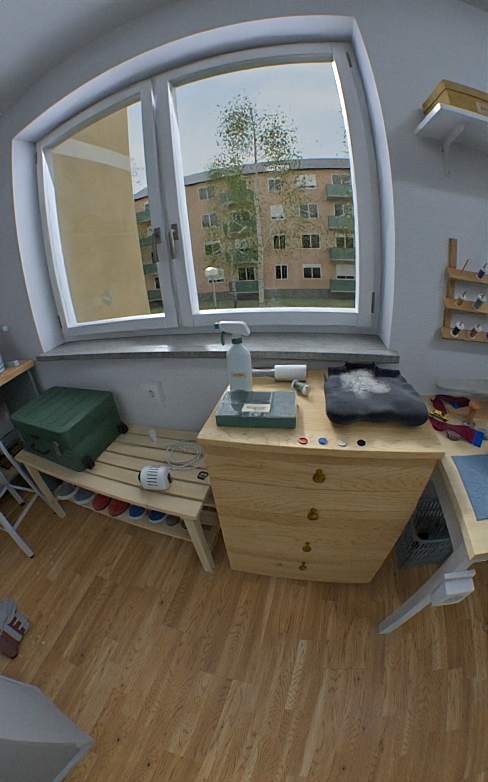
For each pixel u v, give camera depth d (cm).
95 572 103.3
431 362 81.1
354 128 62.1
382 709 39.2
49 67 46.2
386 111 46.3
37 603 81.4
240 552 91.5
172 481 95.1
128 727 39.0
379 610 77.3
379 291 91.6
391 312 79.1
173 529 111.4
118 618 83.1
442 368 80.7
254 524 79.8
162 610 88.6
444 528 91.9
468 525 38.7
